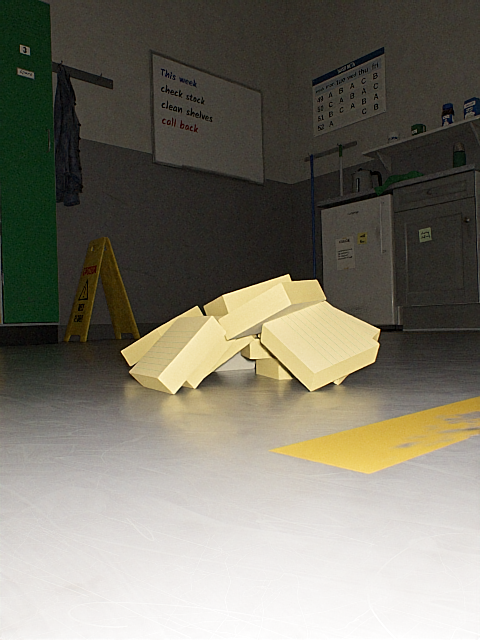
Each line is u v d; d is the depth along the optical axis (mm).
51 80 2759
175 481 273
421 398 527
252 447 343
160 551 189
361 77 4057
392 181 3342
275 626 141
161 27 3776
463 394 545
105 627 143
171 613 149
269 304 620
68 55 3310
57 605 155
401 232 3183
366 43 4024
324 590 159
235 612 148
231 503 238
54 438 390
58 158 3097
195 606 152
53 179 2754
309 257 4500
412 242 3130
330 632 137
